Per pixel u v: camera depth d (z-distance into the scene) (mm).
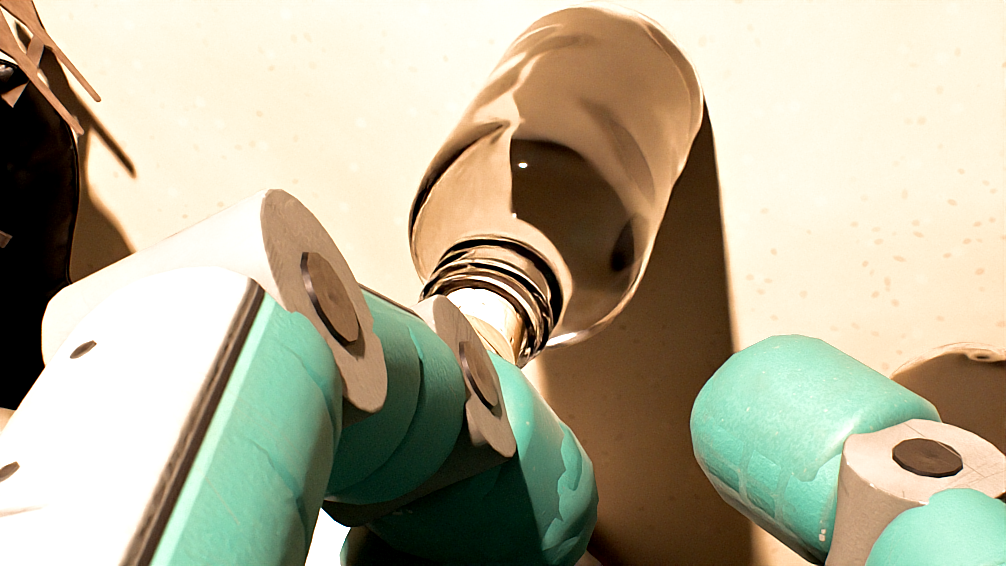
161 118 349
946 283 322
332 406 128
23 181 324
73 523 94
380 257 352
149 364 113
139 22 340
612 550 374
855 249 323
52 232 332
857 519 191
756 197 324
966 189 312
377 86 333
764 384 208
